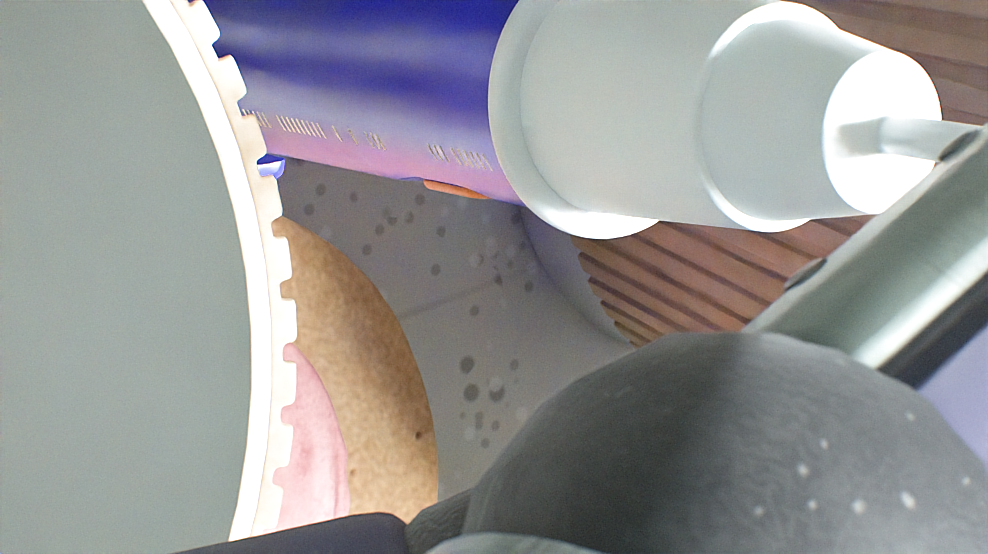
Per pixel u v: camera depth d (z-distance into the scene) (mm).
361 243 335
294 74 229
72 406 218
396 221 338
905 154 179
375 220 336
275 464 202
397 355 321
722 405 89
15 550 219
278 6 233
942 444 90
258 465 200
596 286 334
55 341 220
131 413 211
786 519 86
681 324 317
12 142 218
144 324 210
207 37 193
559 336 356
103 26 196
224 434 202
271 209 198
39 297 222
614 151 194
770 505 86
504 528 91
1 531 222
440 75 210
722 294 302
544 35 201
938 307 94
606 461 89
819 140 179
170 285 206
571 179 201
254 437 200
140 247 208
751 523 86
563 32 200
